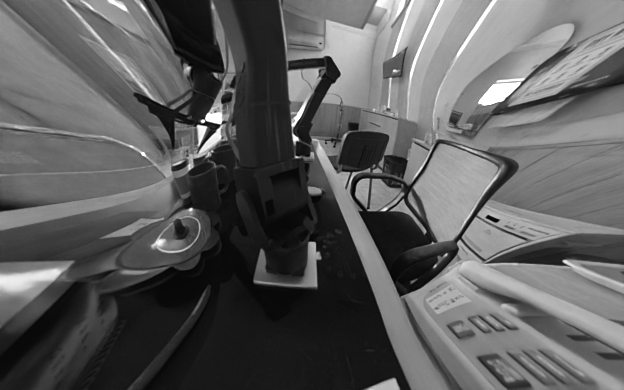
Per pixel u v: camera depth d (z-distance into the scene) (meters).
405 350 0.143
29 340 0.146
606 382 0.147
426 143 1.662
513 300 0.190
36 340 0.146
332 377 0.118
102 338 0.139
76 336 0.143
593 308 0.239
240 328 0.145
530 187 0.988
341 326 0.171
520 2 1.193
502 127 1.103
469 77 1.312
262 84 0.130
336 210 0.389
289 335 0.153
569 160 0.918
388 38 2.473
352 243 0.306
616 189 0.854
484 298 0.185
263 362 0.122
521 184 1.012
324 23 2.612
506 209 0.898
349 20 2.283
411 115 2.336
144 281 0.139
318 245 0.295
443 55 1.524
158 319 0.143
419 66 1.829
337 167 1.385
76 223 0.258
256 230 0.172
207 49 0.240
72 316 0.154
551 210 0.942
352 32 2.747
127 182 0.625
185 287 0.171
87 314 0.154
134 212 0.289
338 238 0.314
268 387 0.112
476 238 0.995
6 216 0.282
